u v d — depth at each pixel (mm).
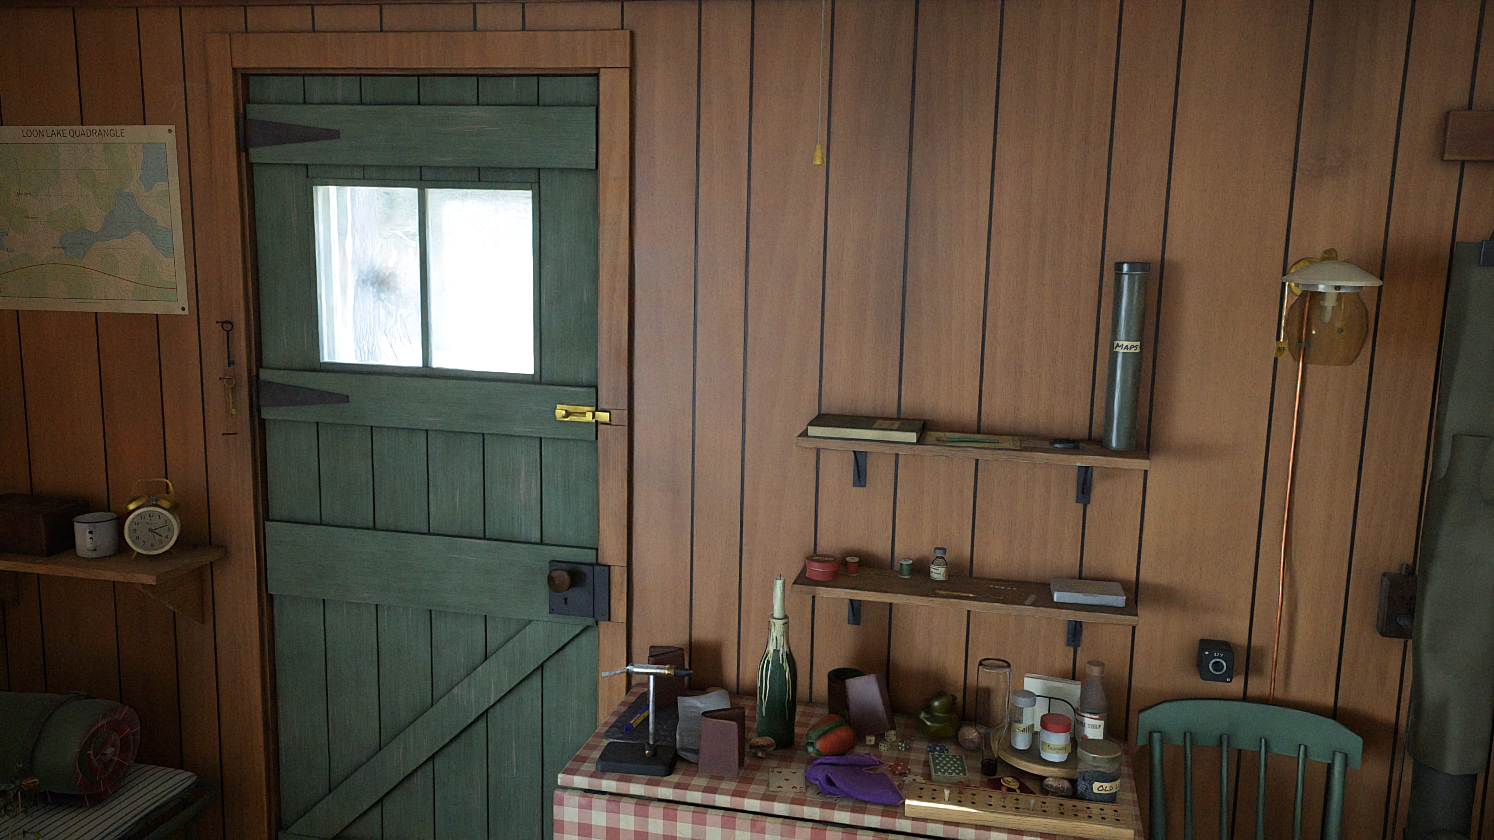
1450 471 1942
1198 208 2151
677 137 2346
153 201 2629
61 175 2672
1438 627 1994
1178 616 2270
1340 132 2081
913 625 2391
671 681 2405
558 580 2477
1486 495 1935
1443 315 2089
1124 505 2261
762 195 2326
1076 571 2301
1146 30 2126
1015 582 2314
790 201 2315
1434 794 2008
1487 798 2197
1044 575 2316
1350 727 2231
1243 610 2242
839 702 2336
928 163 2245
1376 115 2065
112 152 2634
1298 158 2102
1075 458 2116
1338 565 2192
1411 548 2159
